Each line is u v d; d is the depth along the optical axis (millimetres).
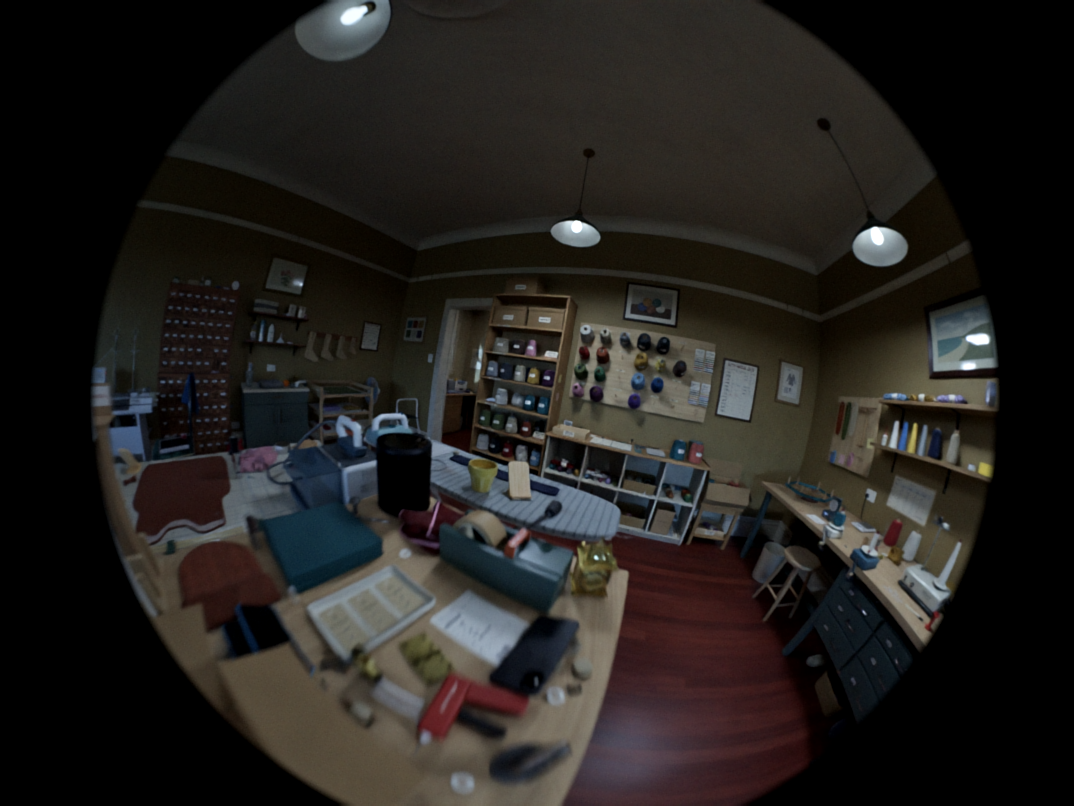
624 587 443
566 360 2602
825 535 703
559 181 1892
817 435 1612
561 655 245
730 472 2072
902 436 470
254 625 89
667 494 2057
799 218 1156
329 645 159
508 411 2932
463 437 4409
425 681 173
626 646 909
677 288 2267
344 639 181
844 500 1003
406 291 3587
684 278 2232
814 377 1731
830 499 1028
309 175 1275
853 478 966
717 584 1355
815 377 1726
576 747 104
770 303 1891
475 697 162
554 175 1811
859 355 1047
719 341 2144
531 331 2651
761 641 703
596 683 213
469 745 93
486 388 2854
